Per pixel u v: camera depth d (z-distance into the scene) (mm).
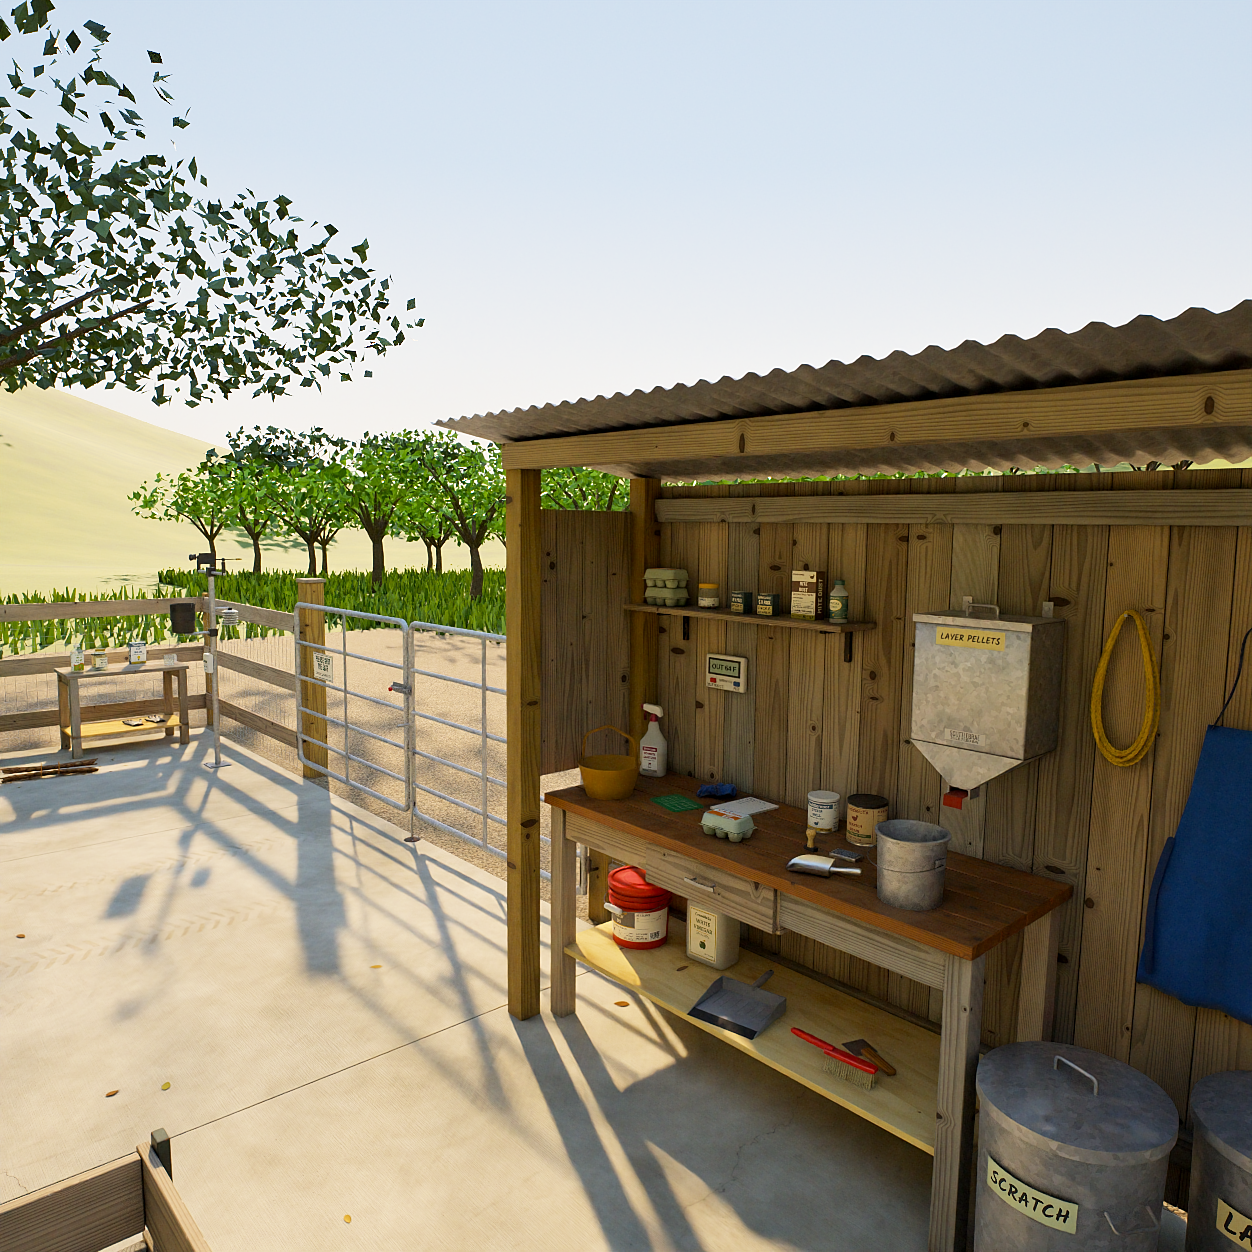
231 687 10329
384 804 6074
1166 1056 2394
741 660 3375
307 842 5317
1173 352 1623
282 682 6957
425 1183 2554
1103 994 2508
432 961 3882
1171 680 2337
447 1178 2576
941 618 2567
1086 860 2524
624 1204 2485
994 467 2678
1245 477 2187
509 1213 2446
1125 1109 1986
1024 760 2575
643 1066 3138
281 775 6729
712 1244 2346
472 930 4188
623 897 3390
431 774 6827
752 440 2407
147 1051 3170
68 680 7046
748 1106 2923
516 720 3315
